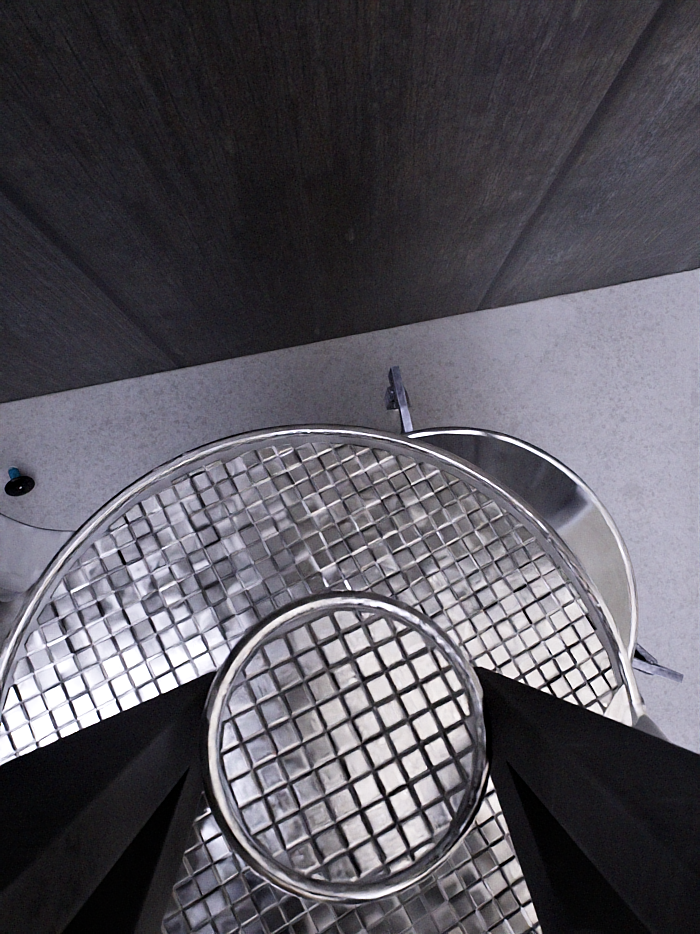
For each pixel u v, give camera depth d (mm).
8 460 421
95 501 420
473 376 429
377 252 308
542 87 208
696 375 432
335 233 279
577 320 433
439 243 312
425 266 337
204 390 426
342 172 233
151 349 379
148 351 381
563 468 266
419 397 428
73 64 161
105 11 148
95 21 150
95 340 347
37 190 208
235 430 424
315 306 363
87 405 424
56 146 189
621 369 431
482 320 432
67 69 162
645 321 434
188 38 160
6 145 185
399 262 325
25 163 194
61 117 178
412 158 233
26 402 424
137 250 260
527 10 173
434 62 186
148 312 324
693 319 434
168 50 162
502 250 336
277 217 256
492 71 195
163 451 423
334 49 173
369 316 399
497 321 432
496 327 432
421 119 211
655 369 431
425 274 348
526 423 428
